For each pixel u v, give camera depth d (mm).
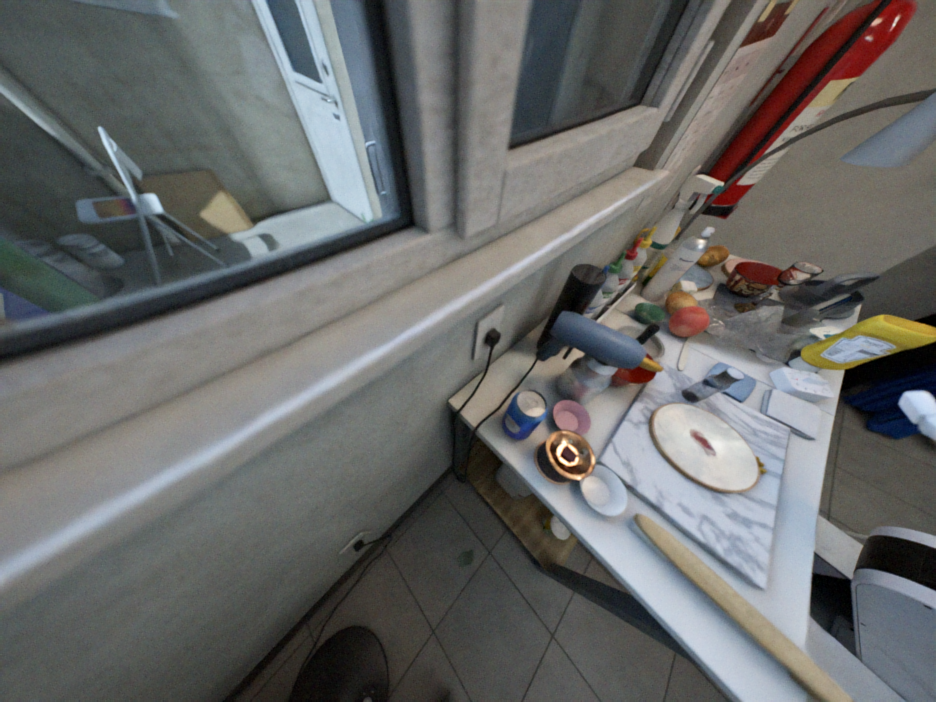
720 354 642
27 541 155
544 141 330
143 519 174
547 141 330
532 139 321
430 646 923
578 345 434
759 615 341
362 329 258
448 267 329
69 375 162
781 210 1462
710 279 812
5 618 191
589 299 463
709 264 852
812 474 479
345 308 261
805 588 387
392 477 619
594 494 437
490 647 927
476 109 209
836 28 677
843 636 834
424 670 894
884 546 647
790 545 415
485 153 241
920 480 1349
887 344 514
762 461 468
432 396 471
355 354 238
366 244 263
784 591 383
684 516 411
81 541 158
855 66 679
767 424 512
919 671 637
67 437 180
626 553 395
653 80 435
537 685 886
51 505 165
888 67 1155
